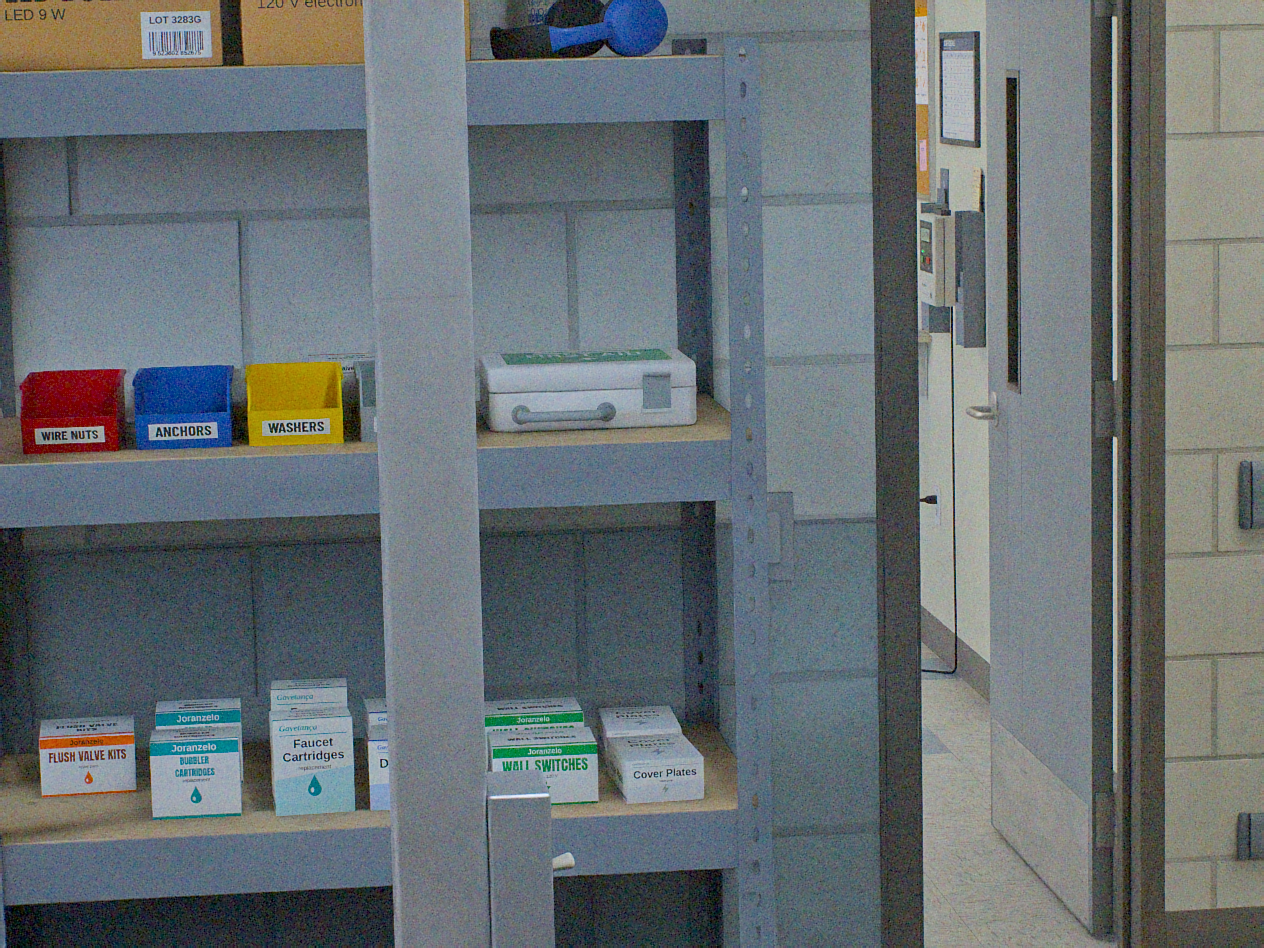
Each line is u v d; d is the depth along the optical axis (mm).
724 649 3959
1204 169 5939
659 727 3704
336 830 3463
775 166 3882
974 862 6913
